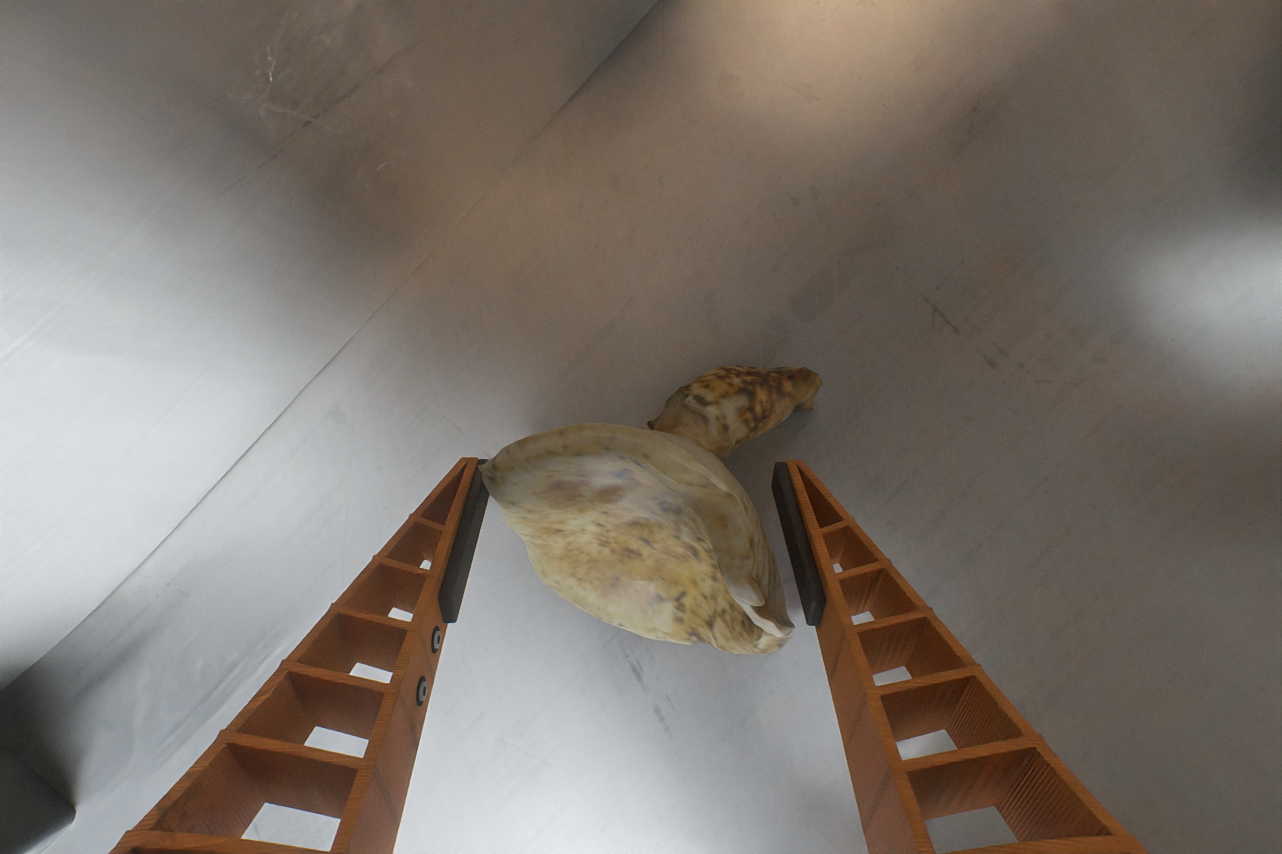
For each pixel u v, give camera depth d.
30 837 0.149
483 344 0.150
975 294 0.141
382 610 0.105
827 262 0.144
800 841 0.142
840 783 0.142
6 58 0.070
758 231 0.145
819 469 0.143
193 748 0.154
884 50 0.144
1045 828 0.080
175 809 0.073
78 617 0.154
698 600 0.133
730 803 0.143
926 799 0.082
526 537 0.133
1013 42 0.142
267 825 0.152
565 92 0.146
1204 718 0.136
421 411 0.151
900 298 0.143
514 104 0.134
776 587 0.111
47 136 0.075
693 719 0.144
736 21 0.147
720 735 0.144
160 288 0.100
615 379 0.147
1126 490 0.138
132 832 0.071
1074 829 0.076
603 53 0.146
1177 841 0.136
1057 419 0.139
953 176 0.142
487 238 0.151
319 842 0.151
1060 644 0.138
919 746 0.140
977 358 0.141
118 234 0.088
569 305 0.149
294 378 0.147
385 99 0.106
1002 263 0.141
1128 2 0.140
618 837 0.145
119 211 0.086
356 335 0.153
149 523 0.145
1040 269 0.140
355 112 0.103
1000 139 0.142
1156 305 0.138
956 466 0.141
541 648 0.148
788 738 0.143
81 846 0.155
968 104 0.142
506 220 0.150
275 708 0.085
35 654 0.154
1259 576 0.136
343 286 0.135
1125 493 0.138
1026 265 0.141
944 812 0.085
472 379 0.150
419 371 0.151
